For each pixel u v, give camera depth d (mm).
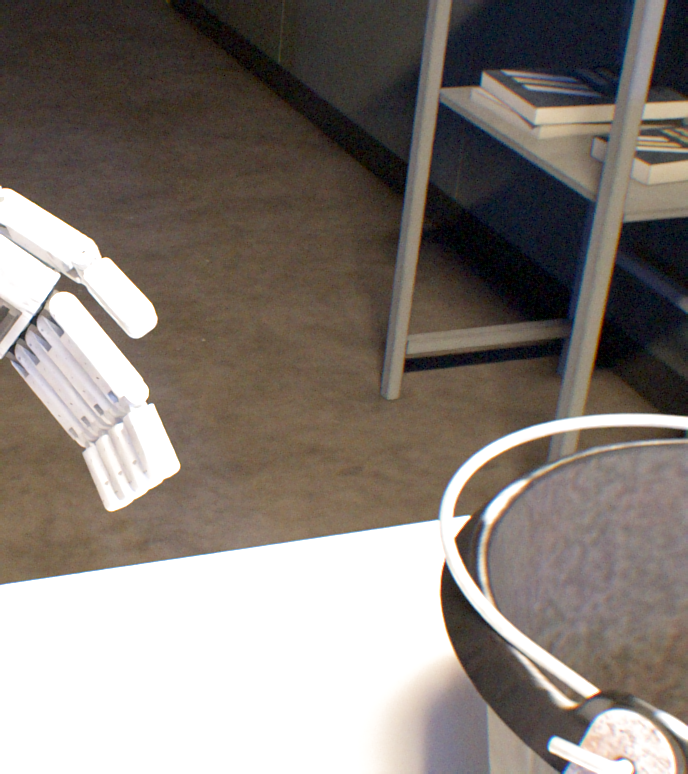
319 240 3642
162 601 1052
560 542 762
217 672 983
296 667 988
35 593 1059
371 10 3978
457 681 977
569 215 3133
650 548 786
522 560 740
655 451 769
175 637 1015
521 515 731
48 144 4262
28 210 536
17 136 4322
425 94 2622
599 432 2811
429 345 2877
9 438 2770
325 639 1015
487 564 672
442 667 990
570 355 2242
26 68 4947
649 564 789
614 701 554
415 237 2755
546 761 582
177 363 3048
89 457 642
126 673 981
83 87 4762
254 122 4459
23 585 1067
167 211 3804
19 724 936
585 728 574
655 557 788
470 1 3452
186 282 3410
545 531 752
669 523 782
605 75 2558
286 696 962
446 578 687
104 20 5520
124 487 618
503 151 3374
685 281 2771
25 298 585
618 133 2063
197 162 4138
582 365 2230
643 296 2905
